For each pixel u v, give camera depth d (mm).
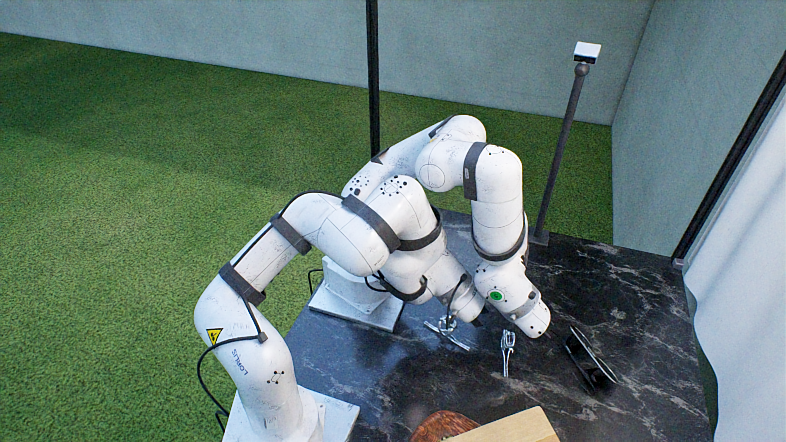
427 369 885
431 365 891
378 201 634
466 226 1204
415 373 878
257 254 662
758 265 785
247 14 3871
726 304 859
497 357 905
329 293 1013
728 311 852
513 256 745
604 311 992
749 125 866
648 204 1949
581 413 818
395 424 803
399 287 765
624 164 2631
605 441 781
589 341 933
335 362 896
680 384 861
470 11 3260
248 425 711
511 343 872
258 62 4130
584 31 3094
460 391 850
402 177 659
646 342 932
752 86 1220
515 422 749
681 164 1644
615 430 795
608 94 3290
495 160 661
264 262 670
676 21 2194
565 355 908
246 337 580
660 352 914
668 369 885
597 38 3094
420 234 687
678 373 878
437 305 1004
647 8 2895
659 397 841
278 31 3871
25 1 4623
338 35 3711
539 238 1151
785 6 1139
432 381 866
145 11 4204
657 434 790
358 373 878
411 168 892
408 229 666
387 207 628
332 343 930
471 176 675
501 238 719
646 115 2365
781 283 729
